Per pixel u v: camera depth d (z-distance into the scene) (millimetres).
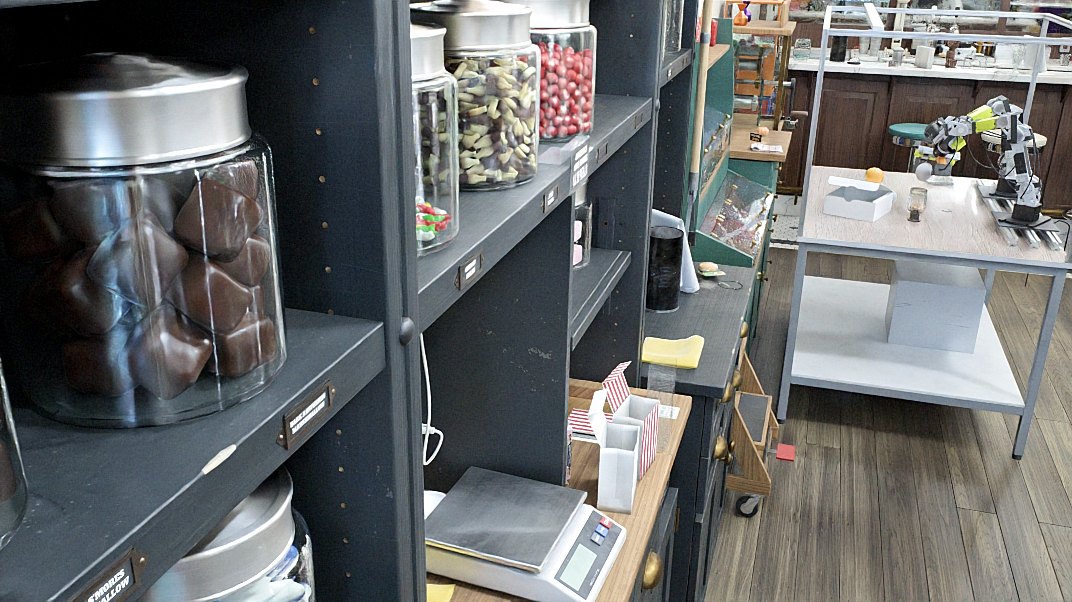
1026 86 5908
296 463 815
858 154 6328
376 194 700
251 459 576
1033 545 3048
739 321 2360
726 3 5297
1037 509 3242
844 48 6083
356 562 834
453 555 1354
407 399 798
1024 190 3534
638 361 1978
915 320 3910
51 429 572
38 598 428
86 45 731
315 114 693
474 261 920
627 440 1599
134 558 477
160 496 506
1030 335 4668
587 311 1567
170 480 521
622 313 1938
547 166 1234
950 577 2889
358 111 681
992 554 3001
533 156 1152
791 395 4018
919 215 3777
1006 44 7734
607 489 1545
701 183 3439
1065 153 5953
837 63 6083
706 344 2224
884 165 6302
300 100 692
